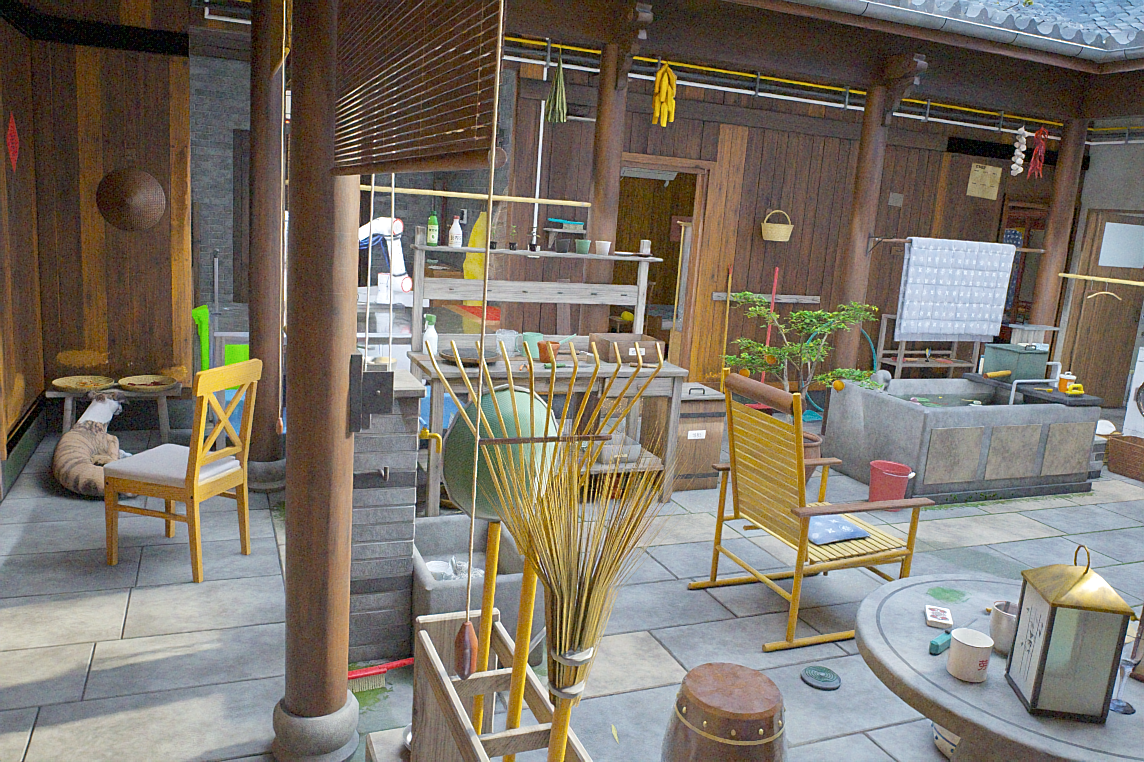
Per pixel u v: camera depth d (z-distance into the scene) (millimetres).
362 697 2881
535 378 4595
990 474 5545
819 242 7494
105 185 5350
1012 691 1820
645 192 11259
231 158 9325
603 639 3400
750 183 7112
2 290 4381
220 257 9492
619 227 11222
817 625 3652
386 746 2411
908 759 2759
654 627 3531
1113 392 9089
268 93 4352
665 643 3404
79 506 4344
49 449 5200
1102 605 1674
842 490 5568
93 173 5330
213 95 9130
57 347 5455
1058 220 6662
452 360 4522
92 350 5535
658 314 10435
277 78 4362
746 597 3876
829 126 7249
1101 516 5413
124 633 3167
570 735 1460
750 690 2279
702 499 5185
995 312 6636
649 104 6596
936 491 5403
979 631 2091
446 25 1083
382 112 1486
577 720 2845
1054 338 8821
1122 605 1672
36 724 2602
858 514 5118
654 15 5055
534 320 6645
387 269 10209
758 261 7299
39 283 5338
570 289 5154
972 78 6035
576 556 1184
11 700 2710
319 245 2204
